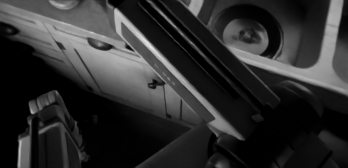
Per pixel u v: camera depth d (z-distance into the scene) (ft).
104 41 3.060
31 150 1.678
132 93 4.790
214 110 1.384
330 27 2.957
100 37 3.009
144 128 5.667
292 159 1.369
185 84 1.413
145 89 4.393
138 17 1.446
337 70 3.489
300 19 3.756
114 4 1.440
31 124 1.874
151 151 5.505
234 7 3.746
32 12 3.077
